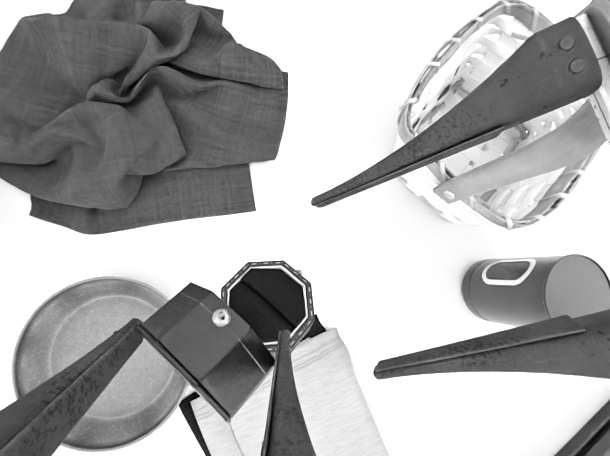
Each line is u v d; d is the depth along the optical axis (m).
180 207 0.325
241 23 0.363
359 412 0.308
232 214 0.334
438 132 0.121
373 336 0.343
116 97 0.303
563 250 0.397
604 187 0.421
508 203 0.311
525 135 0.367
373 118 0.375
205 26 0.333
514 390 0.363
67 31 0.281
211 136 0.330
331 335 0.323
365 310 0.345
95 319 0.297
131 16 0.339
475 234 0.379
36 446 0.076
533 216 0.259
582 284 0.263
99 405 0.288
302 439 0.078
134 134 0.297
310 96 0.366
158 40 0.325
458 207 0.298
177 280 0.317
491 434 0.352
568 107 0.318
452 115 0.119
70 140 0.285
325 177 0.356
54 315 0.285
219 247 0.328
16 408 0.077
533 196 0.288
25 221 0.301
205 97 0.339
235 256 0.330
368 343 0.341
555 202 0.264
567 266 0.262
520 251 0.386
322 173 0.356
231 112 0.339
